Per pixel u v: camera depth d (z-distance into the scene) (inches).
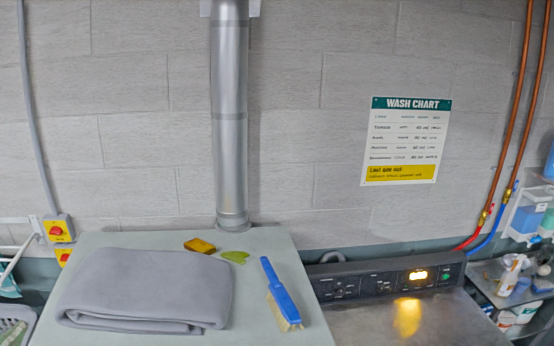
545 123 54.94
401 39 44.99
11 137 42.79
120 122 44.79
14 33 36.44
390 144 52.07
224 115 42.37
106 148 46.09
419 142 52.64
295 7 41.21
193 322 31.01
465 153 55.10
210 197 51.97
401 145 52.42
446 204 59.36
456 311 53.19
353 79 46.85
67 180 47.22
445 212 60.17
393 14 43.16
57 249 49.87
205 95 44.99
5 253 51.05
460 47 46.55
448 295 57.27
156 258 38.38
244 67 40.72
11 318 48.81
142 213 51.51
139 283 34.12
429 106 50.09
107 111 43.79
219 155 45.19
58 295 34.76
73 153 45.58
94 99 42.75
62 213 49.26
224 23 37.23
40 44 37.92
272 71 44.81
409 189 56.61
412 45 45.59
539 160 58.48
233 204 48.25
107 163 47.17
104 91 42.51
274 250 46.24
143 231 49.39
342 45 44.41
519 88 49.14
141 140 46.41
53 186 47.25
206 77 43.90
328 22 42.69
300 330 32.70
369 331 49.72
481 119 52.61
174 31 40.46
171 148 47.61
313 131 49.55
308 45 43.83
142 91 43.39
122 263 36.27
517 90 49.46
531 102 51.03
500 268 66.32
